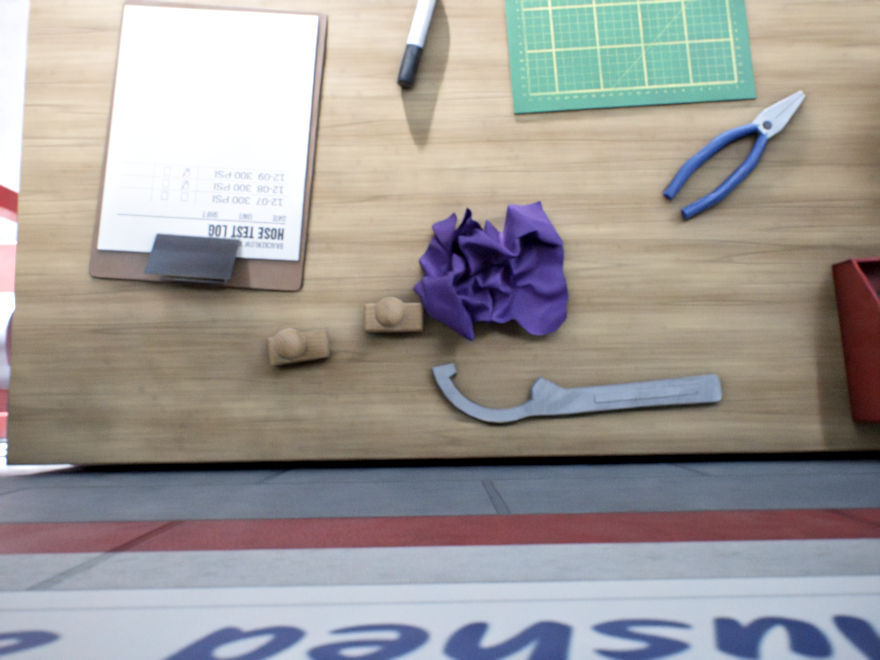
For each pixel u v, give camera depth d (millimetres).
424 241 825
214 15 848
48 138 836
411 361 809
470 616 243
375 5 856
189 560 357
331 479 707
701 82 845
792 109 833
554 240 799
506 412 794
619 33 851
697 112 844
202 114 834
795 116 844
